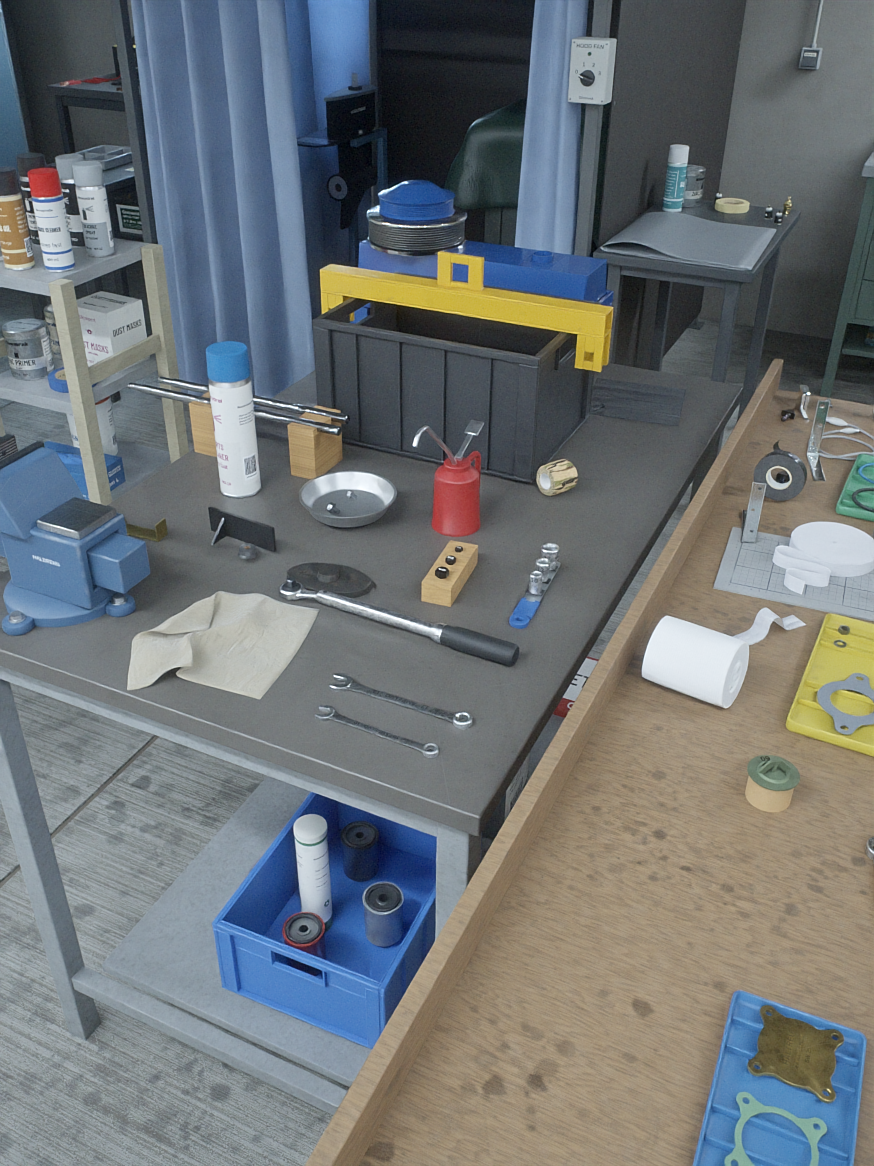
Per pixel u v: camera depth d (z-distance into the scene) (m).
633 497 1.710
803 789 1.154
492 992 0.939
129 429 4.032
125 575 1.365
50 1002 1.955
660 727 1.239
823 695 1.270
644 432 1.916
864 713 1.256
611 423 1.947
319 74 4.766
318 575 1.479
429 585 1.439
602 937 0.989
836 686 1.285
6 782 1.558
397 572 1.517
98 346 2.592
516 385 1.662
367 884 1.931
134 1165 1.707
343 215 4.420
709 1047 0.896
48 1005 1.950
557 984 0.947
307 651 1.359
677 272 3.148
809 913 1.014
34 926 2.099
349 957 1.799
